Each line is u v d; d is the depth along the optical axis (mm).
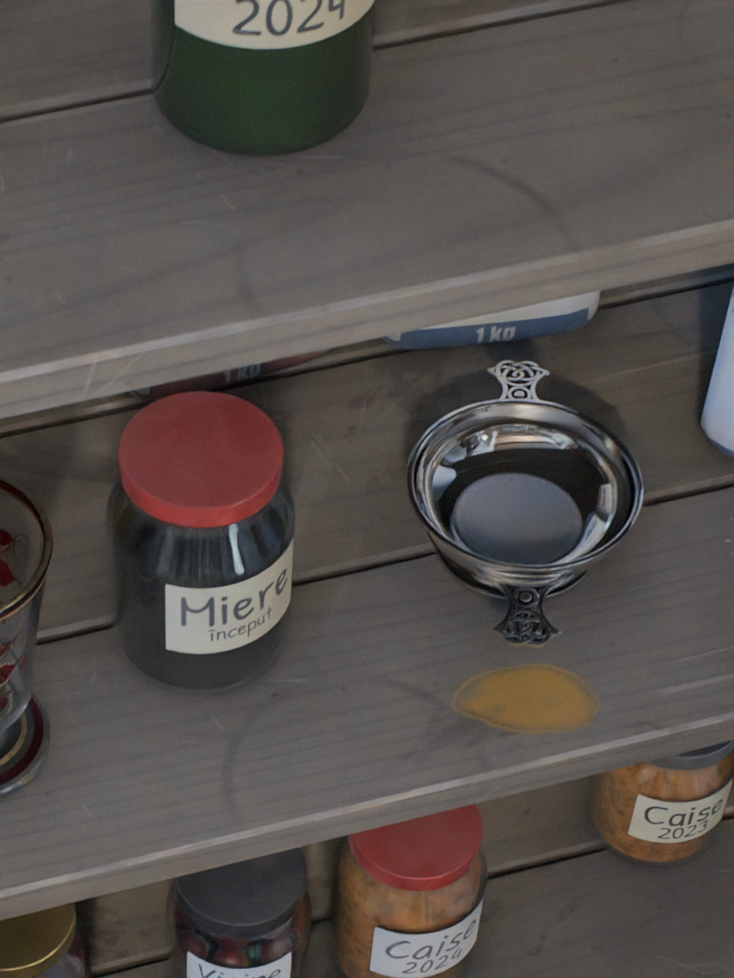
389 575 1054
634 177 790
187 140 807
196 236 776
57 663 1027
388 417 1116
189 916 1174
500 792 997
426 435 1053
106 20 850
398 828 1172
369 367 1137
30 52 839
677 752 1011
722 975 1249
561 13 854
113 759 994
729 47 832
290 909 1166
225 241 774
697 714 1003
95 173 797
